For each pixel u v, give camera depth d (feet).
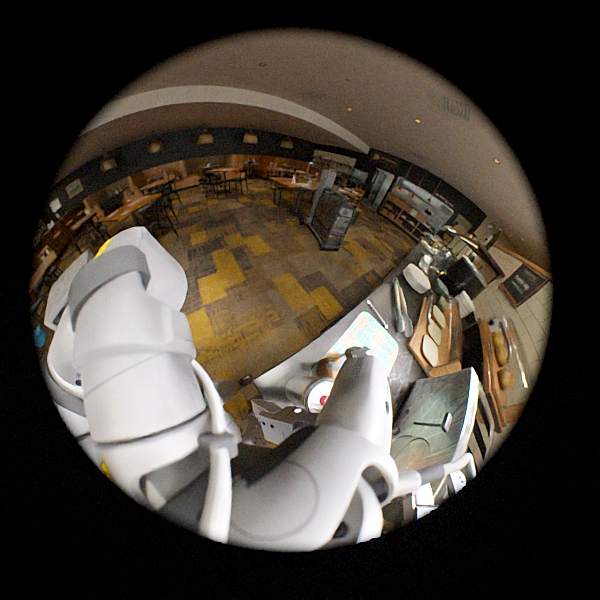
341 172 18.886
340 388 0.219
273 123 9.452
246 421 1.548
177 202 8.732
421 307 1.477
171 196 9.829
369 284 6.036
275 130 12.975
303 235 7.493
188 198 9.415
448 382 0.475
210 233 6.263
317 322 4.350
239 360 3.214
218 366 2.983
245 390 2.777
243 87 2.981
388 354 1.007
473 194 4.362
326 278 5.670
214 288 4.379
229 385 1.381
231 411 2.369
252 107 5.042
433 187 9.015
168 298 0.240
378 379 0.205
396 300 1.393
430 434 0.279
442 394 0.446
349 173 17.873
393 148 8.596
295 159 20.613
